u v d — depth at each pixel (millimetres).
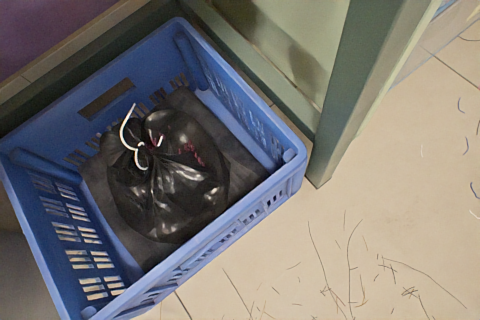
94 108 597
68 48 524
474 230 423
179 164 419
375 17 150
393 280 419
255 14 497
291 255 450
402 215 445
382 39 156
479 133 466
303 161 325
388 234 439
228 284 450
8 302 350
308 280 435
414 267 420
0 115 413
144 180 421
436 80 506
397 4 135
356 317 411
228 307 440
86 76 444
